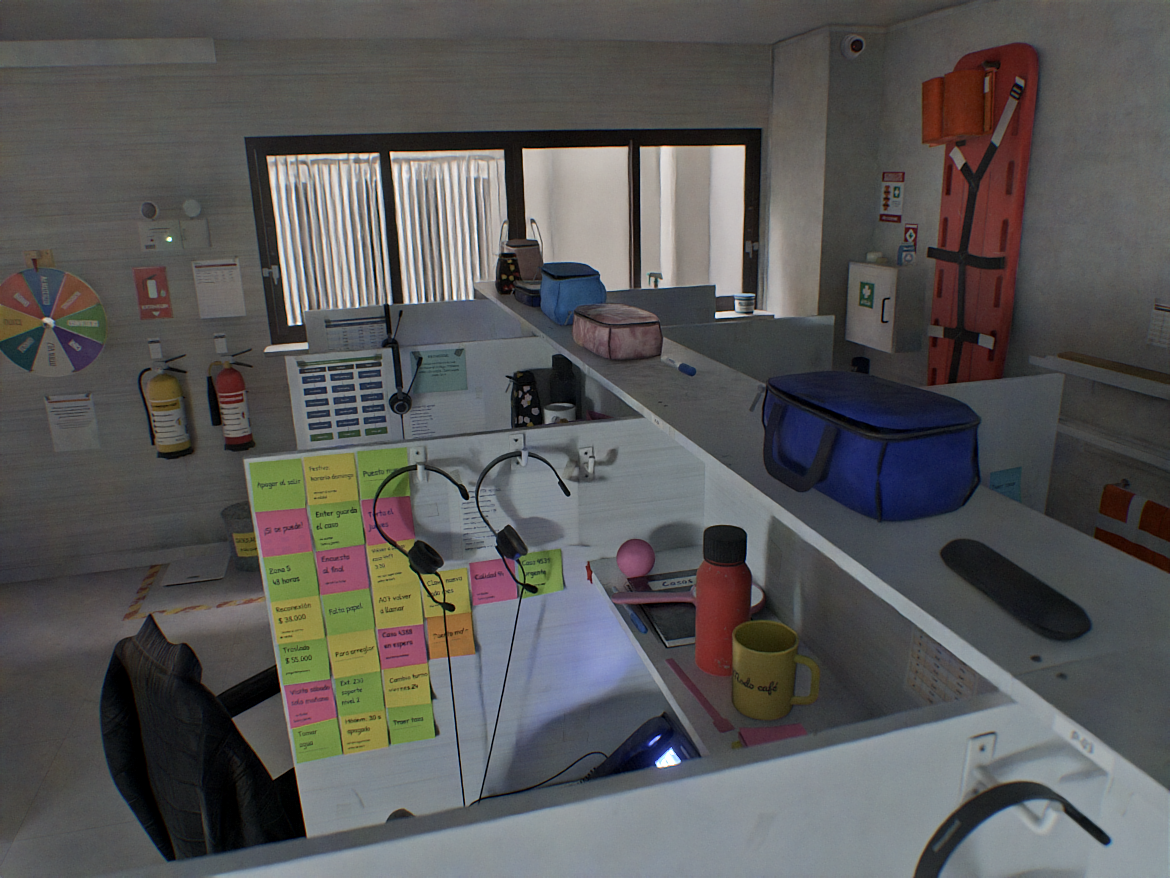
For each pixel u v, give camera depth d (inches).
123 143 145.36
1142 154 104.87
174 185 149.47
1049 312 123.07
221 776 55.17
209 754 54.14
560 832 20.57
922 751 23.16
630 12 136.61
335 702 54.12
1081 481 120.51
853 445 34.70
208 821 54.08
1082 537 32.69
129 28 131.75
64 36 134.65
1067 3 113.07
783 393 40.05
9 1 109.28
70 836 94.94
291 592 51.00
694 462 56.12
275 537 49.89
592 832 20.84
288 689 52.96
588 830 20.79
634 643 46.54
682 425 49.75
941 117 130.34
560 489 54.03
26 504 157.85
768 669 37.67
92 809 99.33
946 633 26.50
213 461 165.09
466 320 115.41
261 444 166.67
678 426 49.57
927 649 34.46
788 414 39.34
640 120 168.43
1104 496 110.99
